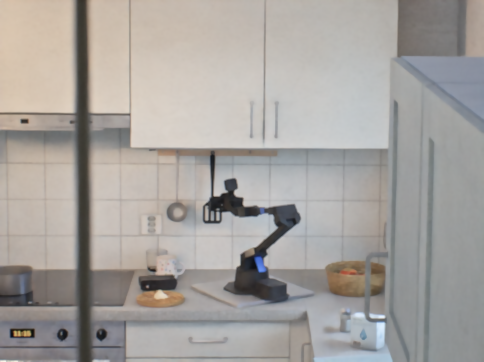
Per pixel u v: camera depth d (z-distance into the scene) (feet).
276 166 17.887
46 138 17.644
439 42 17.826
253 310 16.077
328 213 18.020
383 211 18.063
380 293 16.927
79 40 1.615
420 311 6.726
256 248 16.647
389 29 16.601
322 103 16.676
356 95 16.689
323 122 16.710
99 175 17.755
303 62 16.591
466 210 5.514
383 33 16.603
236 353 16.205
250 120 16.525
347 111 16.710
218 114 16.614
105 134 17.685
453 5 17.770
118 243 17.897
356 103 16.703
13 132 17.606
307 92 16.645
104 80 16.468
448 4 17.764
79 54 1.618
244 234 17.988
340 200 18.005
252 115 16.506
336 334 15.134
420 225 6.752
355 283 16.668
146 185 17.813
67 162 17.705
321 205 17.998
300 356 16.258
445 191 6.096
